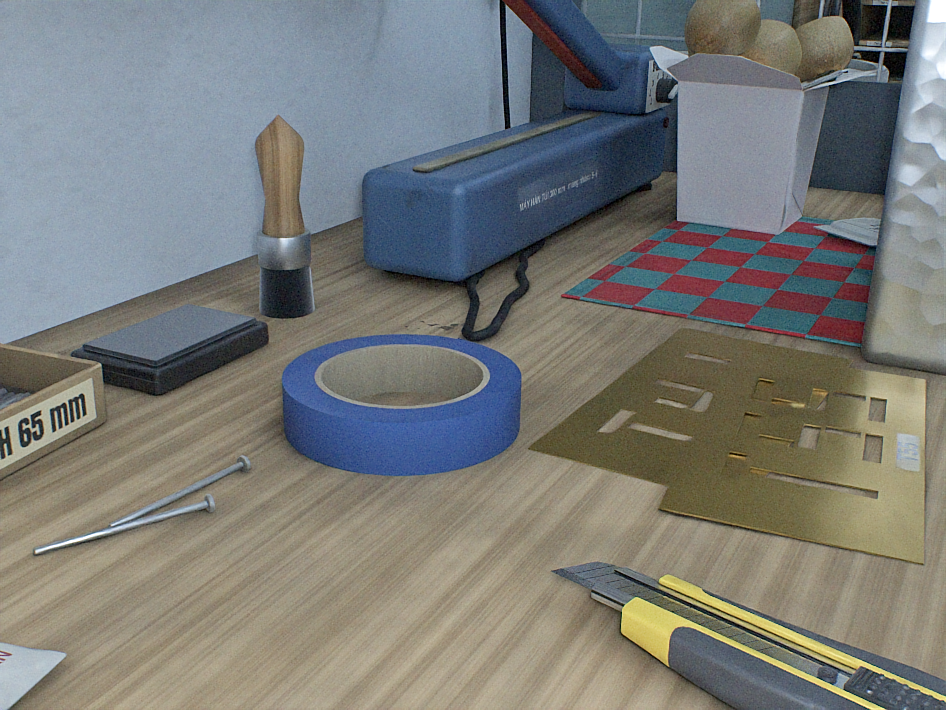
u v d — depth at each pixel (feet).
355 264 2.536
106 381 1.820
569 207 2.782
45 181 2.022
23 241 2.002
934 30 1.778
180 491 1.448
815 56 2.819
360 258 2.586
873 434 1.687
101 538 1.356
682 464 1.564
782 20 7.092
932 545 1.383
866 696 1.004
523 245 2.574
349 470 1.540
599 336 2.099
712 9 2.558
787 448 1.627
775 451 1.616
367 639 1.169
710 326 2.169
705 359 1.993
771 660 1.053
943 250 1.874
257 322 1.995
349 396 1.777
